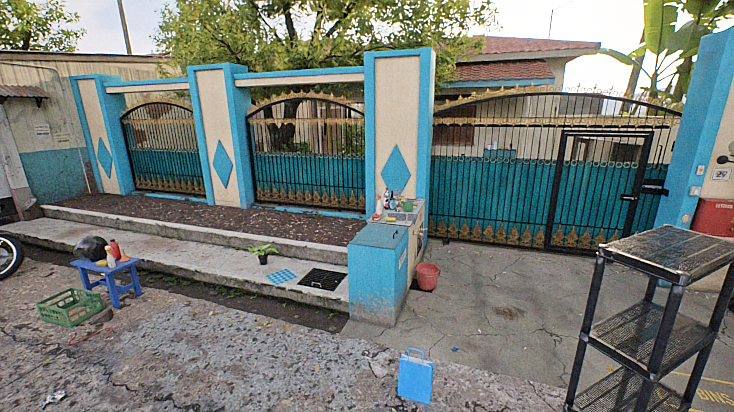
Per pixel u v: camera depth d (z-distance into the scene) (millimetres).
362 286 2806
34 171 5264
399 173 4060
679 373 2278
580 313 2983
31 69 5116
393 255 2619
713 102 2858
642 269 1170
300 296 3086
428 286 3372
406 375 2091
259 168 5031
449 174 4300
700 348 1343
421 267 3539
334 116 10178
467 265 3944
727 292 1352
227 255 3842
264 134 9553
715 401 2051
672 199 3299
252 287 3274
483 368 2359
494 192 4168
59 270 3906
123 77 6481
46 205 5370
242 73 4706
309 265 3574
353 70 3931
